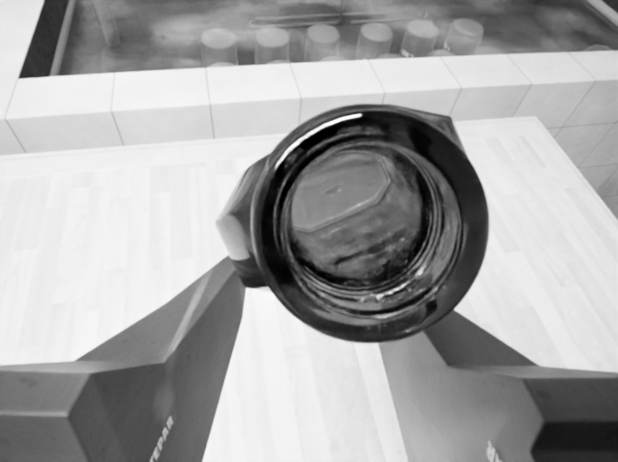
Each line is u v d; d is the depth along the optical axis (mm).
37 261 428
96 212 471
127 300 411
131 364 66
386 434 358
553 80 784
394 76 743
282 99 678
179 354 77
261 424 354
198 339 86
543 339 424
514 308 443
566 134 920
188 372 82
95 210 473
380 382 384
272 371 382
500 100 788
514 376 53
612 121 918
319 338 405
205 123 684
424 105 757
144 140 684
